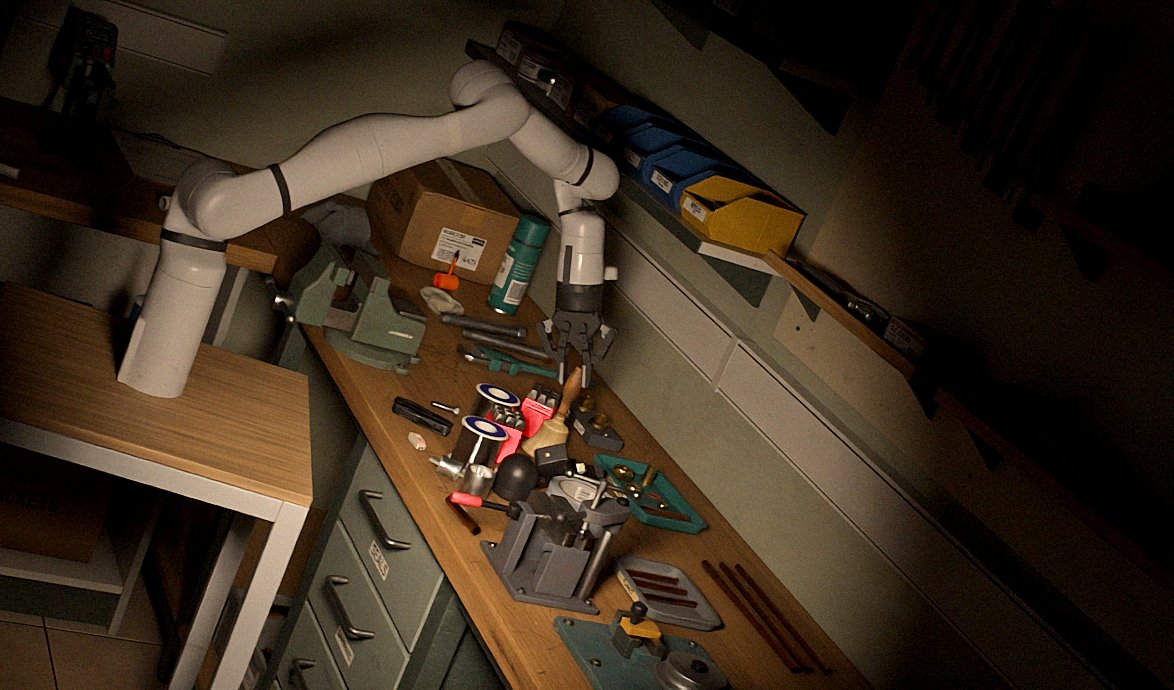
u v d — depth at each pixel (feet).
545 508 8.102
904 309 8.916
